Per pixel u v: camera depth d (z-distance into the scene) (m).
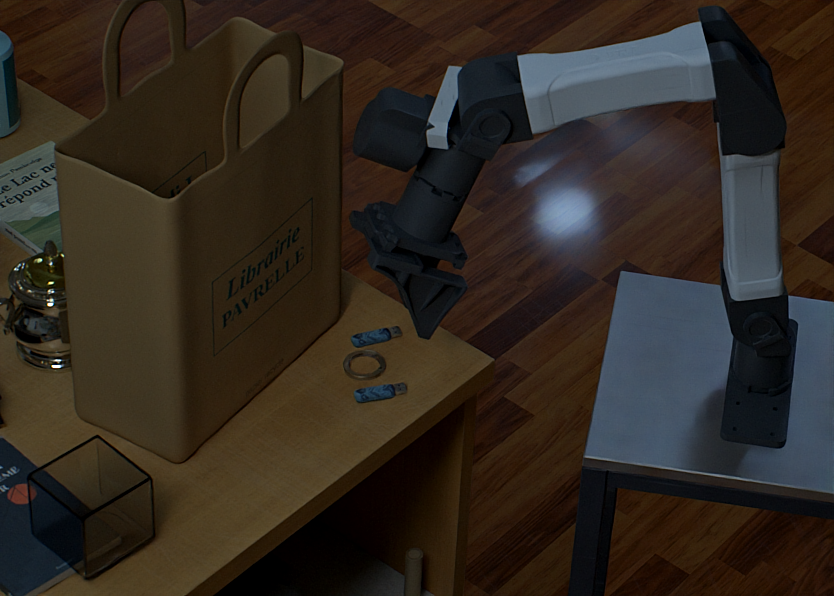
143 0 2.161
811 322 2.640
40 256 2.336
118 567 2.186
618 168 4.241
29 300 2.311
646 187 4.208
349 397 2.390
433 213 2.280
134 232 2.128
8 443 2.273
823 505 2.452
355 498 2.706
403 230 2.288
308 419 2.360
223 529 2.236
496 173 4.187
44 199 2.538
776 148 2.304
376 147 2.231
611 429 2.470
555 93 2.224
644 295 2.641
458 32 4.505
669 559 3.525
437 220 2.285
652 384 2.530
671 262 4.056
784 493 2.444
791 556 3.559
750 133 2.271
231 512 2.253
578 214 4.126
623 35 4.565
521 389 3.768
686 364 2.561
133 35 4.369
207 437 2.315
